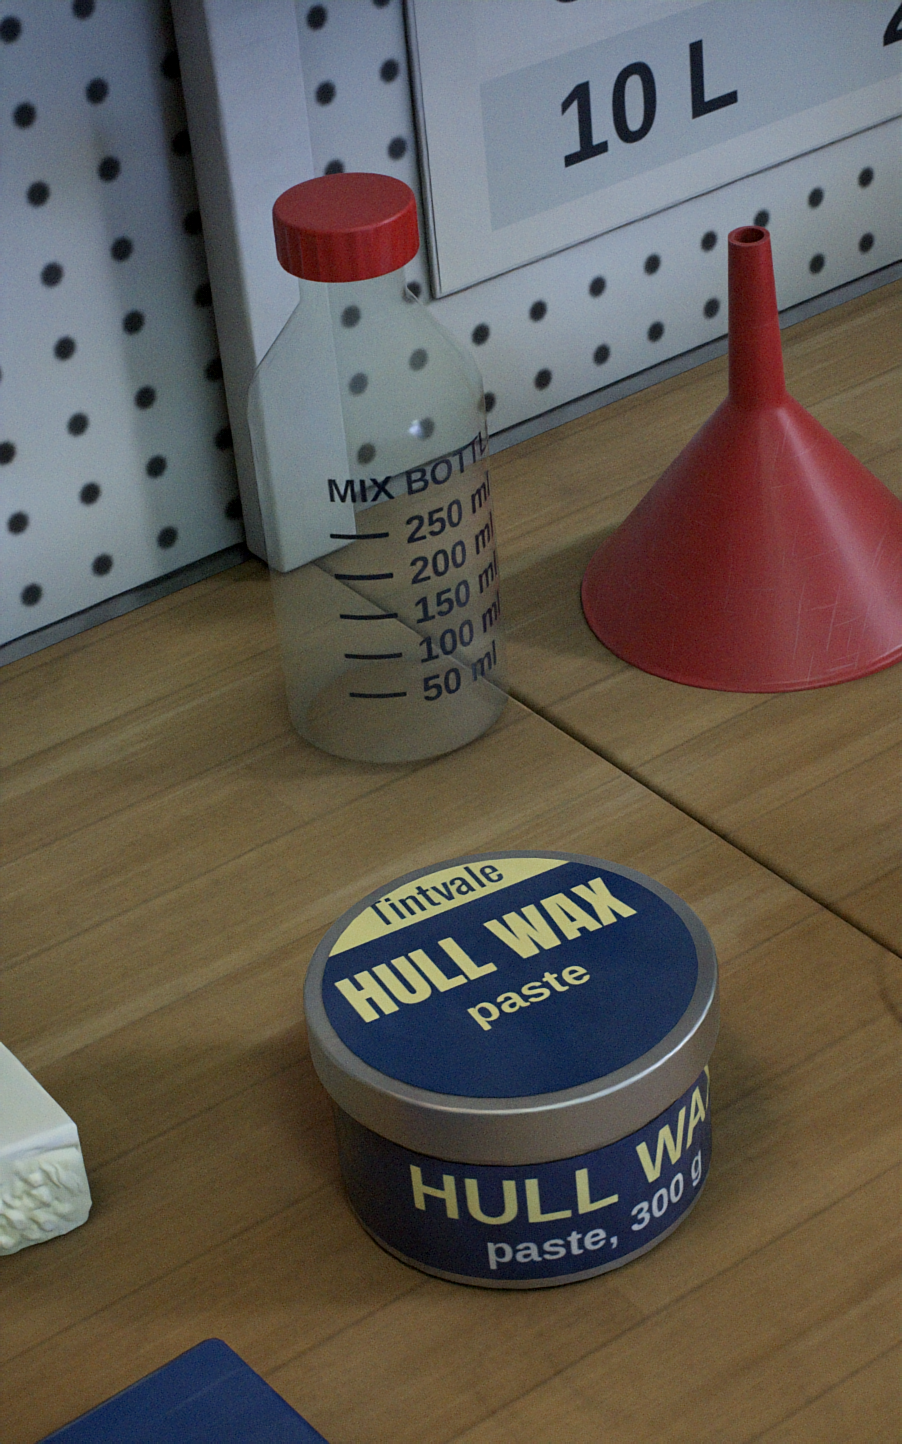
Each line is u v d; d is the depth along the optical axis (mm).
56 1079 740
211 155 862
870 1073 716
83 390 893
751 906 775
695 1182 677
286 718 869
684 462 877
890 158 1062
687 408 1009
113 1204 700
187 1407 617
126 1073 740
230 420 921
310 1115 721
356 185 786
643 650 875
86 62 847
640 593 879
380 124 919
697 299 1033
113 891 805
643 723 851
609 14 951
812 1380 635
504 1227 652
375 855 808
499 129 944
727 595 861
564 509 958
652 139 985
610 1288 663
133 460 915
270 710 873
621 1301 660
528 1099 632
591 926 680
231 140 854
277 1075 734
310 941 779
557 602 910
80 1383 653
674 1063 643
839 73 1024
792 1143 698
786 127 1019
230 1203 697
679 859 795
